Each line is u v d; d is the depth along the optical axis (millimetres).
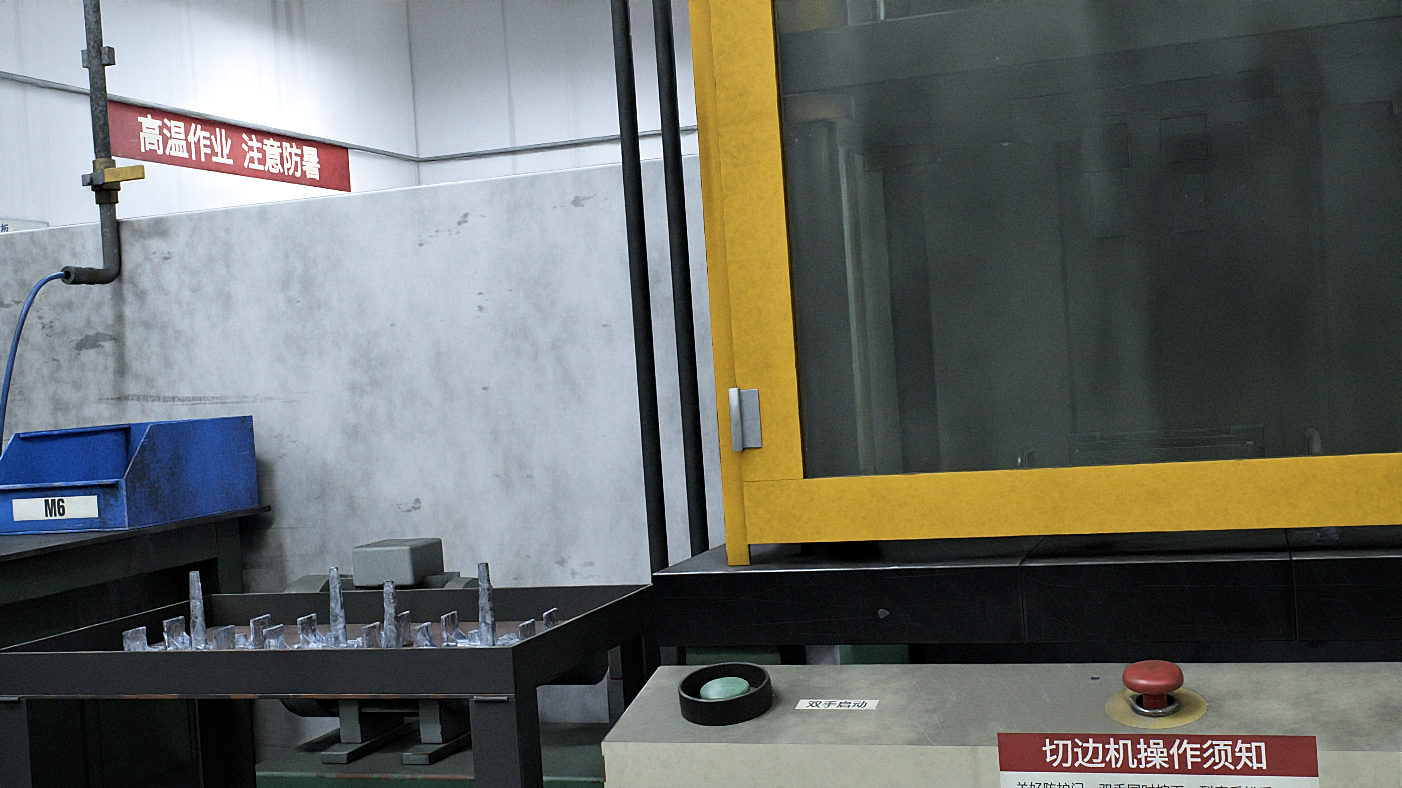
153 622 1596
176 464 1945
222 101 9699
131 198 8844
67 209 8356
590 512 1995
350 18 11183
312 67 10678
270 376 2135
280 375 2130
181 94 9324
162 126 9133
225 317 2153
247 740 1679
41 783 1807
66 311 2235
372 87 11411
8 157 7979
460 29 11831
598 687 2000
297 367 2121
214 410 2164
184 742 2049
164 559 1952
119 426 2135
